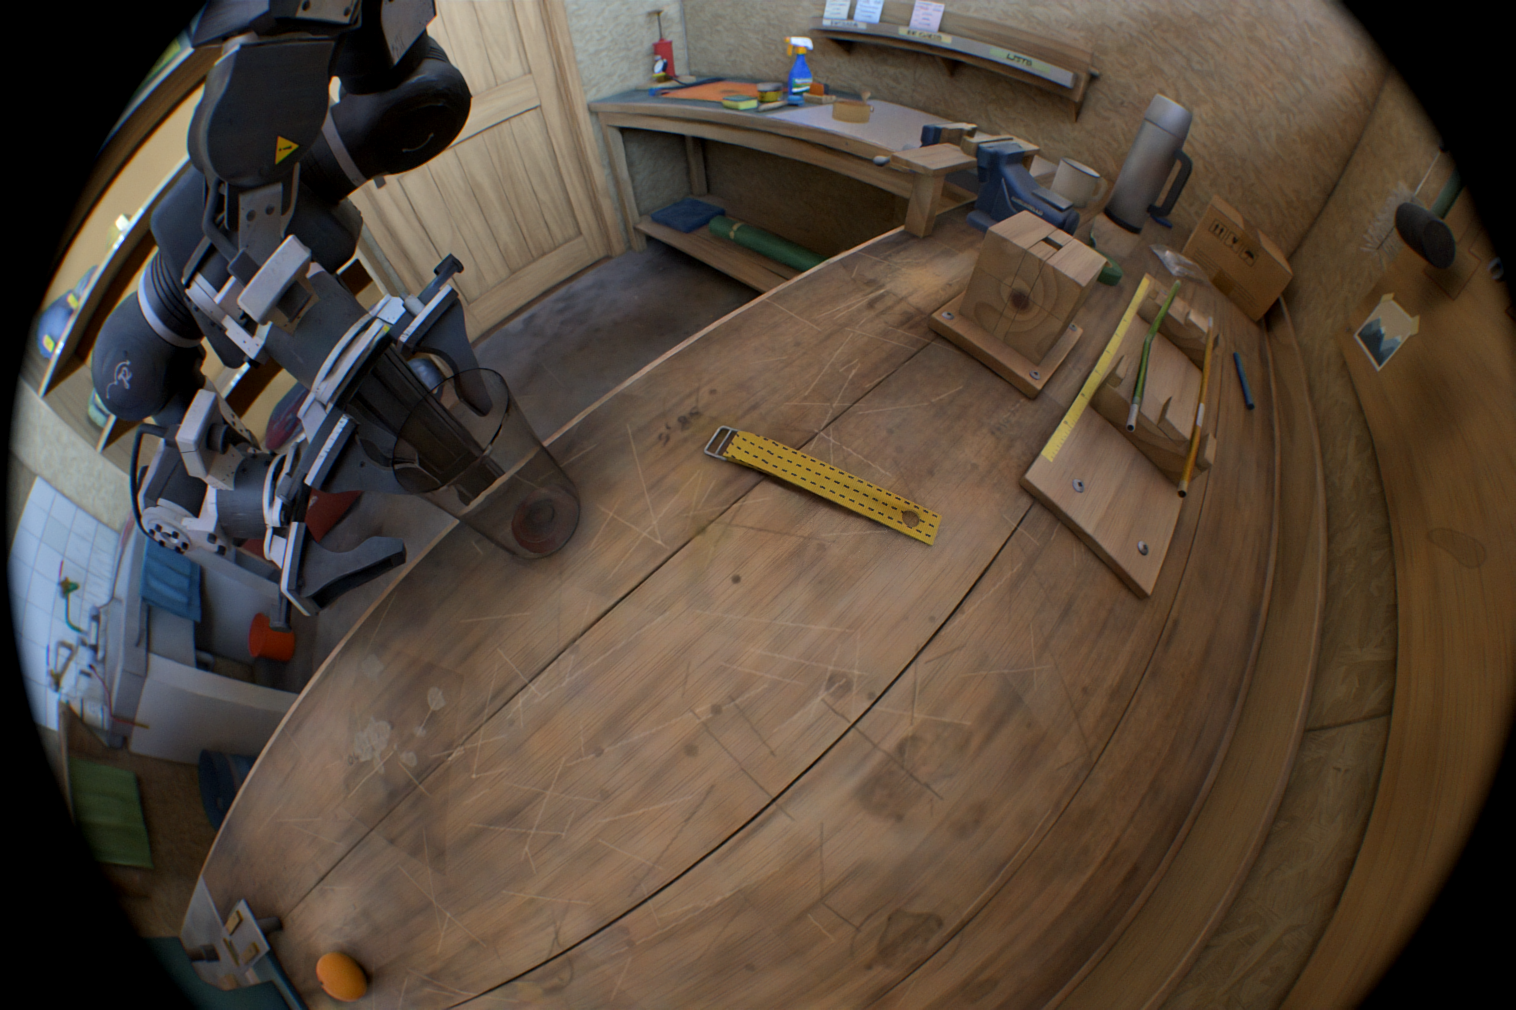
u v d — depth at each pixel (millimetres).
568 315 1718
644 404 329
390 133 134
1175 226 615
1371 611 105
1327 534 193
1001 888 177
